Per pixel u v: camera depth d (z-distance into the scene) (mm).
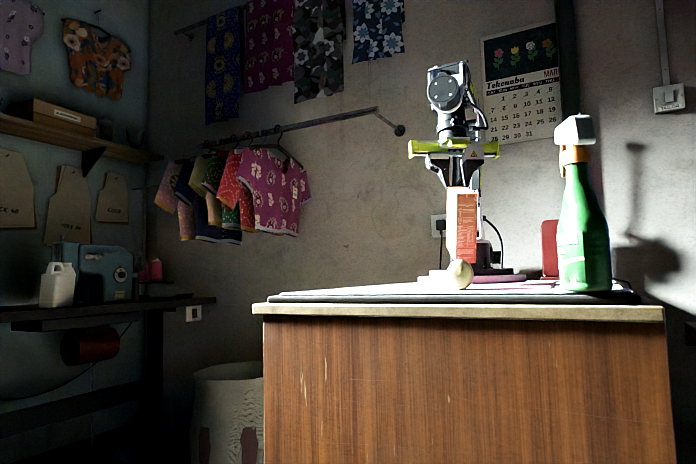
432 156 932
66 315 1540
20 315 1417
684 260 1393
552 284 836
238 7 2205
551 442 553
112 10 2445
